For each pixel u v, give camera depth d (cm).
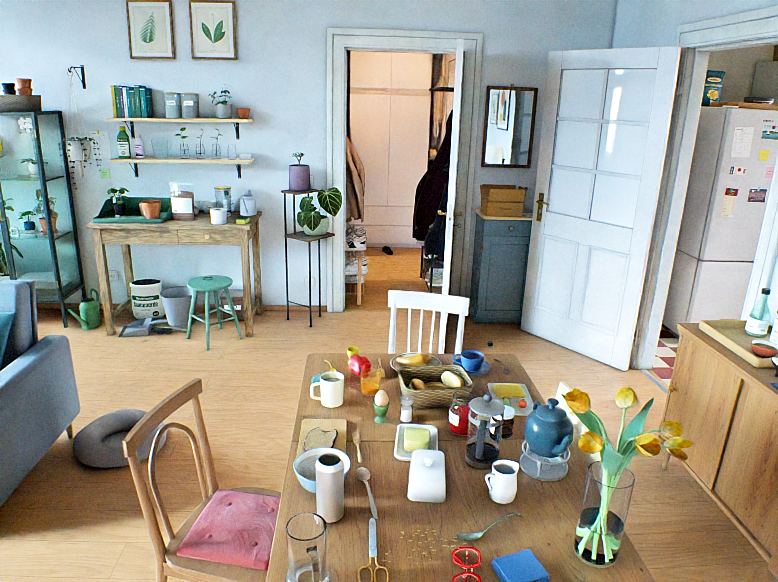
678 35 330.5
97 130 426.1
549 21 417.9
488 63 425.6
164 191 443.8
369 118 643.6
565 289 413.3
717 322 254.4
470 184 452.0
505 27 417.9
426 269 550.8
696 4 315.1
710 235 404.2
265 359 390.6
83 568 210.2
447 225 374.3
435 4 410.5
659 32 356.4
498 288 451.3
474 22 415.7
